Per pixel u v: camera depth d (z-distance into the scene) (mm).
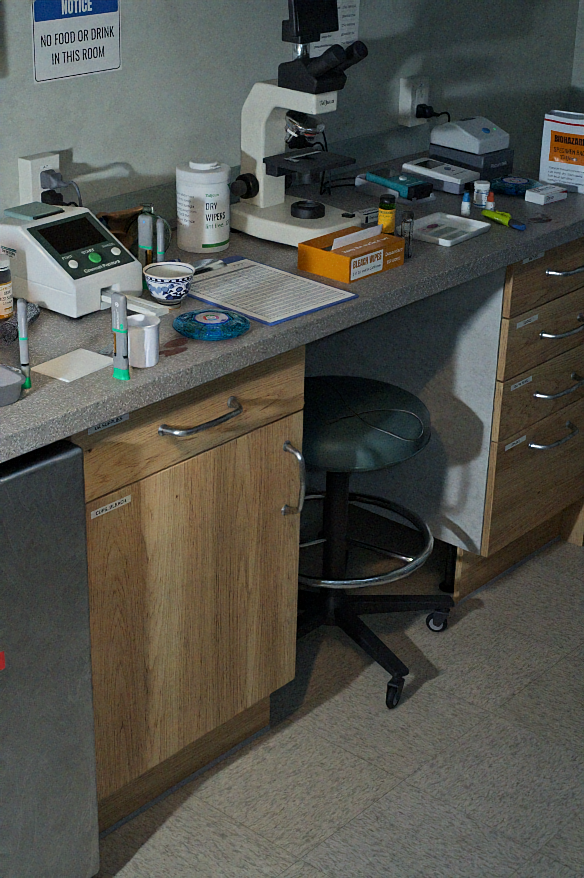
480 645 3250
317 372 3479
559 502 3508
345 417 2922
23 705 2211
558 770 2843
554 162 3308
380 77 3440
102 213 2731
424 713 3008
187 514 2442
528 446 3301
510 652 3227
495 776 2822
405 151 3571
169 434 2324
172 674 2539
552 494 3466
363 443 2850
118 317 2179
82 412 2126
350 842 2635
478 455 3231
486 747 2906
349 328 3370
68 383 2200
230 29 3010
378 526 3754
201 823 2671
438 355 3221
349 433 2867
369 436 2864
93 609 2331
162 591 2451
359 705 3028
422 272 2740
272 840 2634
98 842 2454
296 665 3158
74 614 2240
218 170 2766
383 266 2734
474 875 2562
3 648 2142
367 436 2864
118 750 2485
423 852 2615
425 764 2851
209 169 2771
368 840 2641
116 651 2405
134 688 2470
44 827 2332
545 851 2624
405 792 2770
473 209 3154
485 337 3121
